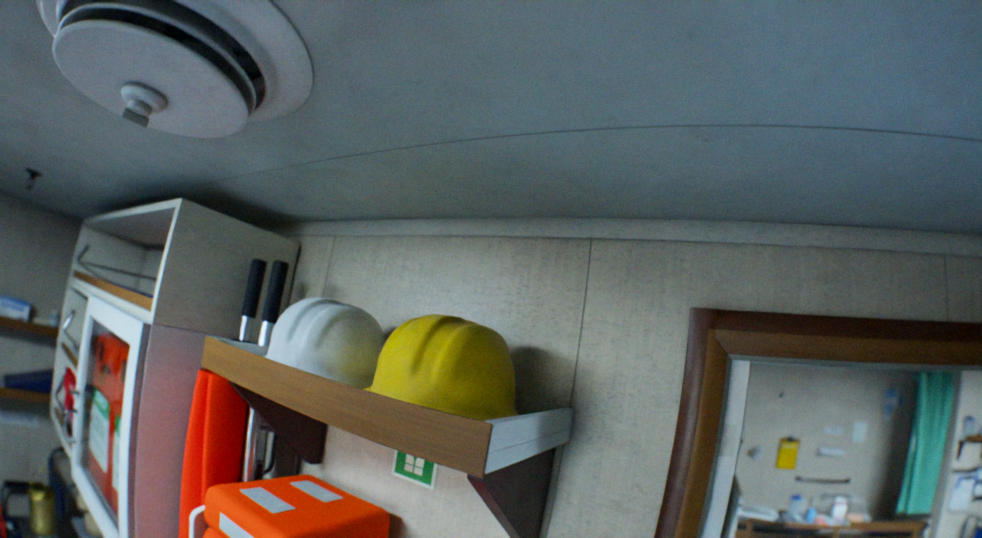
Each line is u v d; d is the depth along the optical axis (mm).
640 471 586
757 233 583
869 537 2468
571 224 732
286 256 1016
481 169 600
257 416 788
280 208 974
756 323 549
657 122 404
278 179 764
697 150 437
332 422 488
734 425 585
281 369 552
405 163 618
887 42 203
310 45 360
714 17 251
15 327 1330
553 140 485
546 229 751
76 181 977
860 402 3388
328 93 446
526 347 722
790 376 3856
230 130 434
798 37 239
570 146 492
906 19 176
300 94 439
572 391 669
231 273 881
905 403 3105
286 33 334
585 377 664
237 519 549
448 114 465
